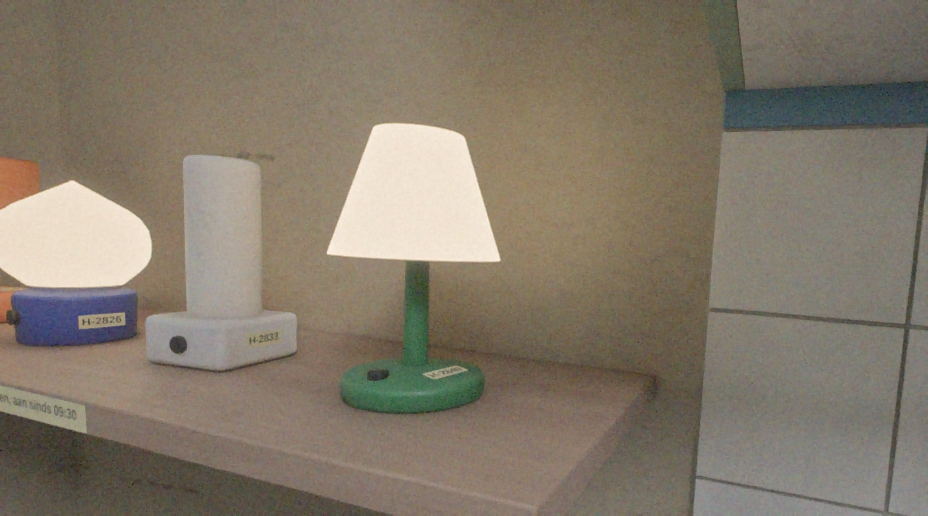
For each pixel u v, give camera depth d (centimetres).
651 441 48.3
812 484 43.1
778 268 42.7
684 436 47.2
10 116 68.9
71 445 78.1
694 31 44.1
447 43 52.1
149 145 68.0
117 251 47.7
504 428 31.5
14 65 68.9
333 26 56.6
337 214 58.5
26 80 70.1
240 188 42.1
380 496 25.0
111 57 69.1
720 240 44.0
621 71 46.5
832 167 40.8
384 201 31.9
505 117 50.6
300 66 58.6
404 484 24.5
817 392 42.4
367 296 58.0
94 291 48.0
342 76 56.7
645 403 43.3
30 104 70.6
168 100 66.1
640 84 46.0
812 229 41.6
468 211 34.1
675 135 45.3
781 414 43.5
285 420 31.0
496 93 50.7
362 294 58.2
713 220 44.4
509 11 49.6
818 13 28.5
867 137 39.8
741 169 43.0
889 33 30.5
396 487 24.7
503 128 50.8
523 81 49.7
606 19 46.5
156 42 66.0
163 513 73.0
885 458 41.1
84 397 33.2
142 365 41.4
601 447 31.3
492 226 52.0
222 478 68.3
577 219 49.0
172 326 40.9
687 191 45.4
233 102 62.4
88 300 47.0
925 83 38.3
